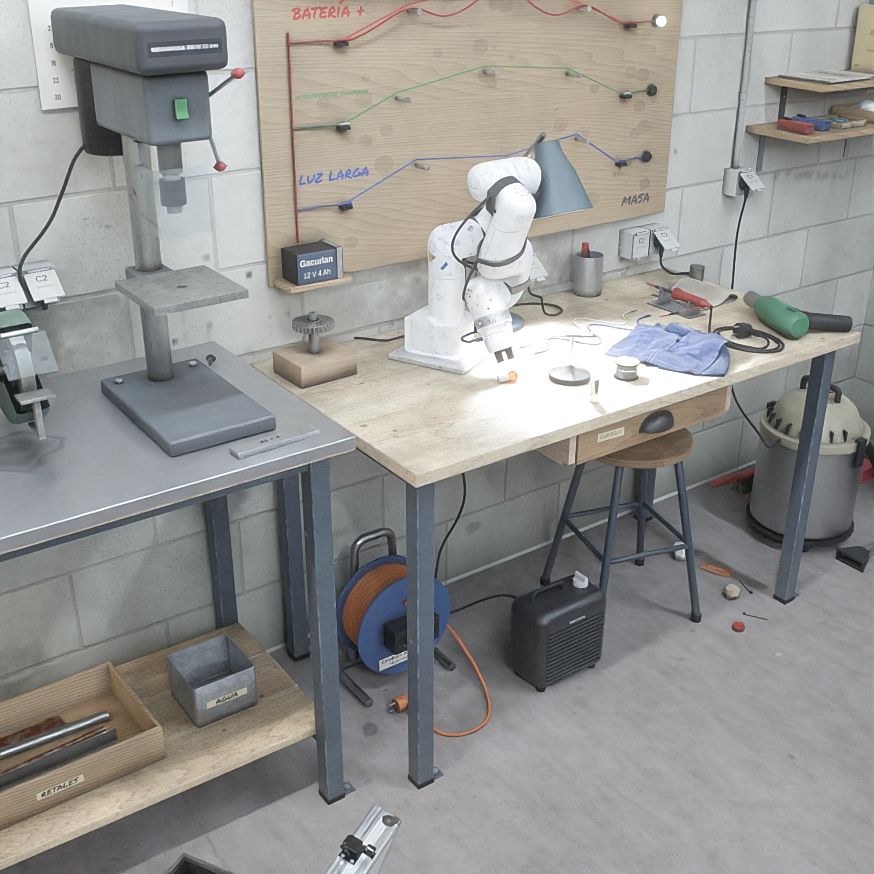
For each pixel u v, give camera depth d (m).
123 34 1.622
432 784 2.331
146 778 2.088
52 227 2.058
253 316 2.381
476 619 2.884
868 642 2.790
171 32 1.612
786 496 3.129
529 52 2.531
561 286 2.889
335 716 2.192
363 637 2.504
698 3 2.818
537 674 2.574
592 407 2.206
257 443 1.862
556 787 2.323
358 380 2.330
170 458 1.836
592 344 2.525
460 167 2.533
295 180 2.290
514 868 2.121
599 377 2.350
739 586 3.028
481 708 2.558
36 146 1.988
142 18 1.645
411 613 2.145
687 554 2.805
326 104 2.276
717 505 3.446
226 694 2.228
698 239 3.141
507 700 2.584
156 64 1.616
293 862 2.132
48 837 1.948
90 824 1.982
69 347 2.162
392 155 2.414
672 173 2.983
